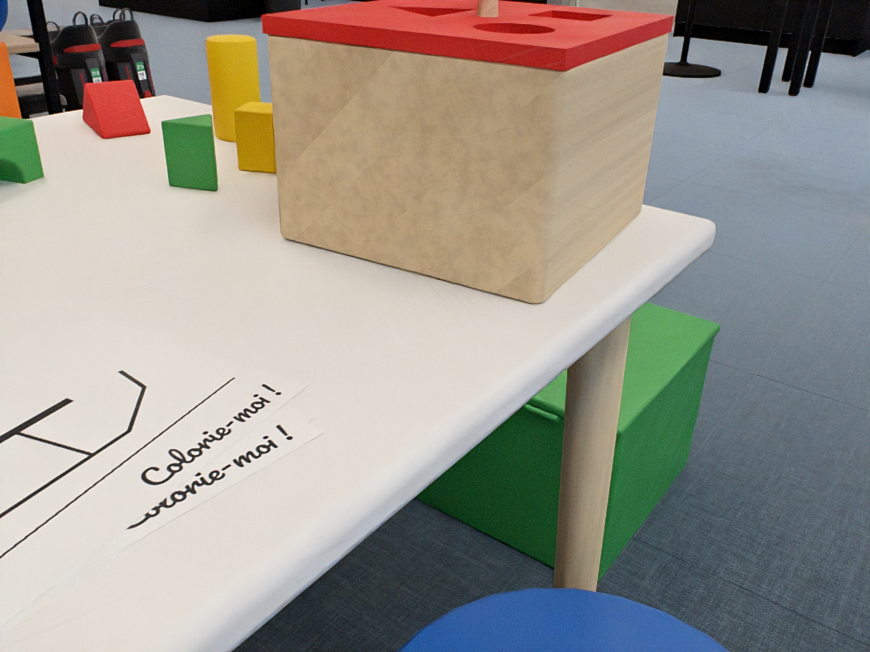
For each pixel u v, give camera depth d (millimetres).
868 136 2881
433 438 299
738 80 3817
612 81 405
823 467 1116
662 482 1017
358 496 268
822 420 1222
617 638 477
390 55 385
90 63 2050
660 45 463
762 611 880
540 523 909
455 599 881
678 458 1052
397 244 428
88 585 228
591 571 637
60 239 460
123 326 365
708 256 1805
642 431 865
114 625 216
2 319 370
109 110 661
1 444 284
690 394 998
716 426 1200
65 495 261
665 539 977
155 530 249
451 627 481
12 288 400
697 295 1615
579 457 583
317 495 266
